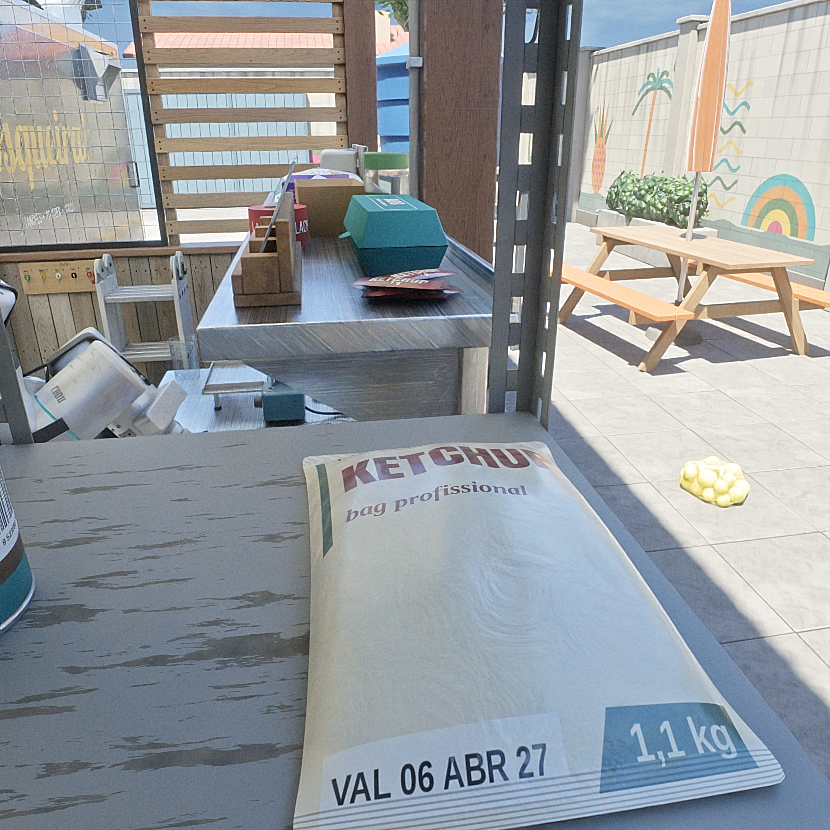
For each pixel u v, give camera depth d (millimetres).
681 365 4515
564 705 226
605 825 207
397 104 4140
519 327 493
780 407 3818
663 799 211
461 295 616
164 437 476
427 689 228
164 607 305
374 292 581
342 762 215
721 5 4159
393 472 353
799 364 4537
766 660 1976
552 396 3987
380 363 594
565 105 413
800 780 220
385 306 578
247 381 1577
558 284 447
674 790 213
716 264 4094
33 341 3164
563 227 432
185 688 260
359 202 738
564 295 6433
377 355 590
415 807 208
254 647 281
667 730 227
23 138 3931
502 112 431
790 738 236
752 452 3281
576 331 5276
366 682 233
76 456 448
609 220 8894
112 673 267
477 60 1115
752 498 2866
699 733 228
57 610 302
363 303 588
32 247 3022
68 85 4753
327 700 234
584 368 4453
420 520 300
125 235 6102
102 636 287
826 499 2854
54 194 4396
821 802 212
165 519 375
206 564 336
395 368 598
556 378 4274
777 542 2557
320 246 882
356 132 3019
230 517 377
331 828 202
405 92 4057
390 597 262
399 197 793
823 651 2007
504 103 429
